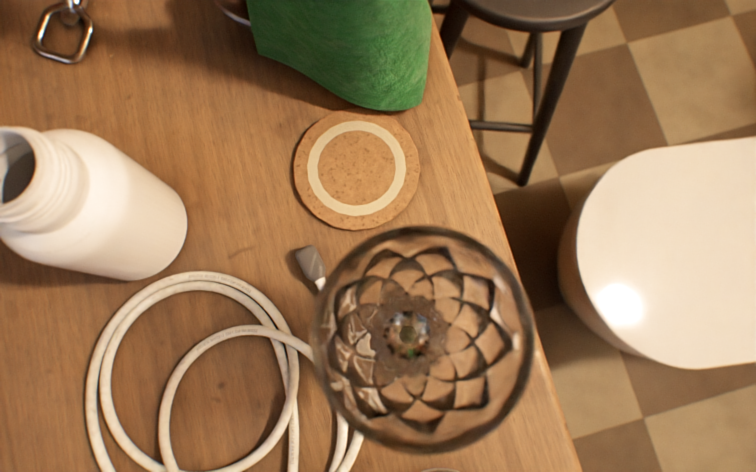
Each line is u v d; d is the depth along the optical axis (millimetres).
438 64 387
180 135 378
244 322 353
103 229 265
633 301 820
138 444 339
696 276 826
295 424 335
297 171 367
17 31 394
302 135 378
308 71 361
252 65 388
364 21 296
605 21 1405
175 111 381
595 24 1403
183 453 338
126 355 350
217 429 341
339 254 362
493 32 1399
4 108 382
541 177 1325
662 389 1230
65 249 261
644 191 852
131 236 288
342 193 364
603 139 1343
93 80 386
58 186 238
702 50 1388
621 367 1239
